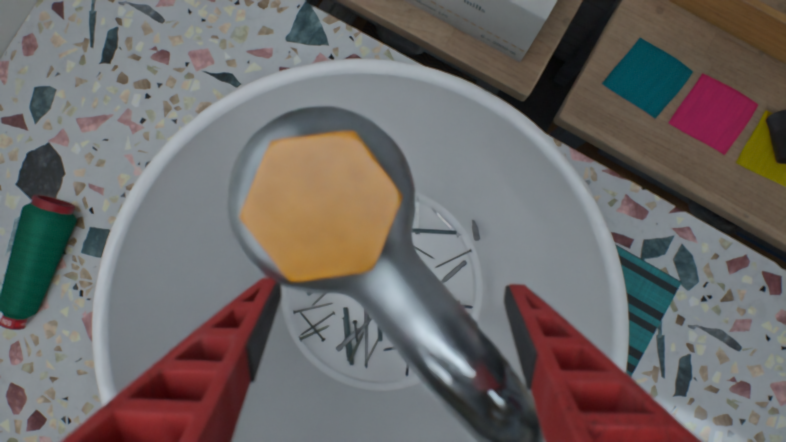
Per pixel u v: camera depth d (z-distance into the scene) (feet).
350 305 2.117
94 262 2.188
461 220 2.070
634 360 2.087
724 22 2.331
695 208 2.589
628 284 2.115
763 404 2.063
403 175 0.416
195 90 2.242
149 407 0.309
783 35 2.210
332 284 0.416
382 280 0.409
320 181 0.359
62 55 2.273
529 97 5.214
